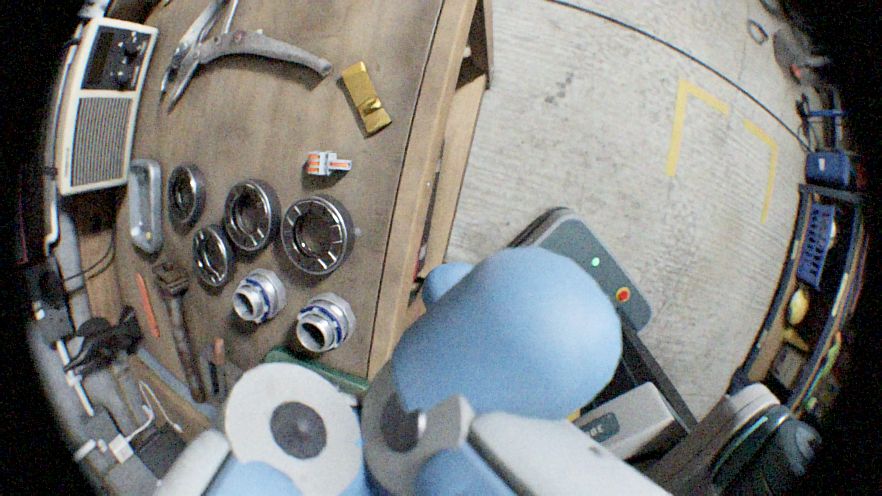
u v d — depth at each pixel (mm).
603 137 1009
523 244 965
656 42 870
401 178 248
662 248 1052
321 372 289
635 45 895
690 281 1055
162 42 255
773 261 937
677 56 864
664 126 950
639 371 620
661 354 1143
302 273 283
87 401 245
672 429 249
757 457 118
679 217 1013
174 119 275
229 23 229
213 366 330
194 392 347
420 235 295
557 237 871
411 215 253
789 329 854
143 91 277
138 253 340
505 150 1080
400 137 241
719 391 1126
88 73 152
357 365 296
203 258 293
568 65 969
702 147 931
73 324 256
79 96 153
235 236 267
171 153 285
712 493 229
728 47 777
